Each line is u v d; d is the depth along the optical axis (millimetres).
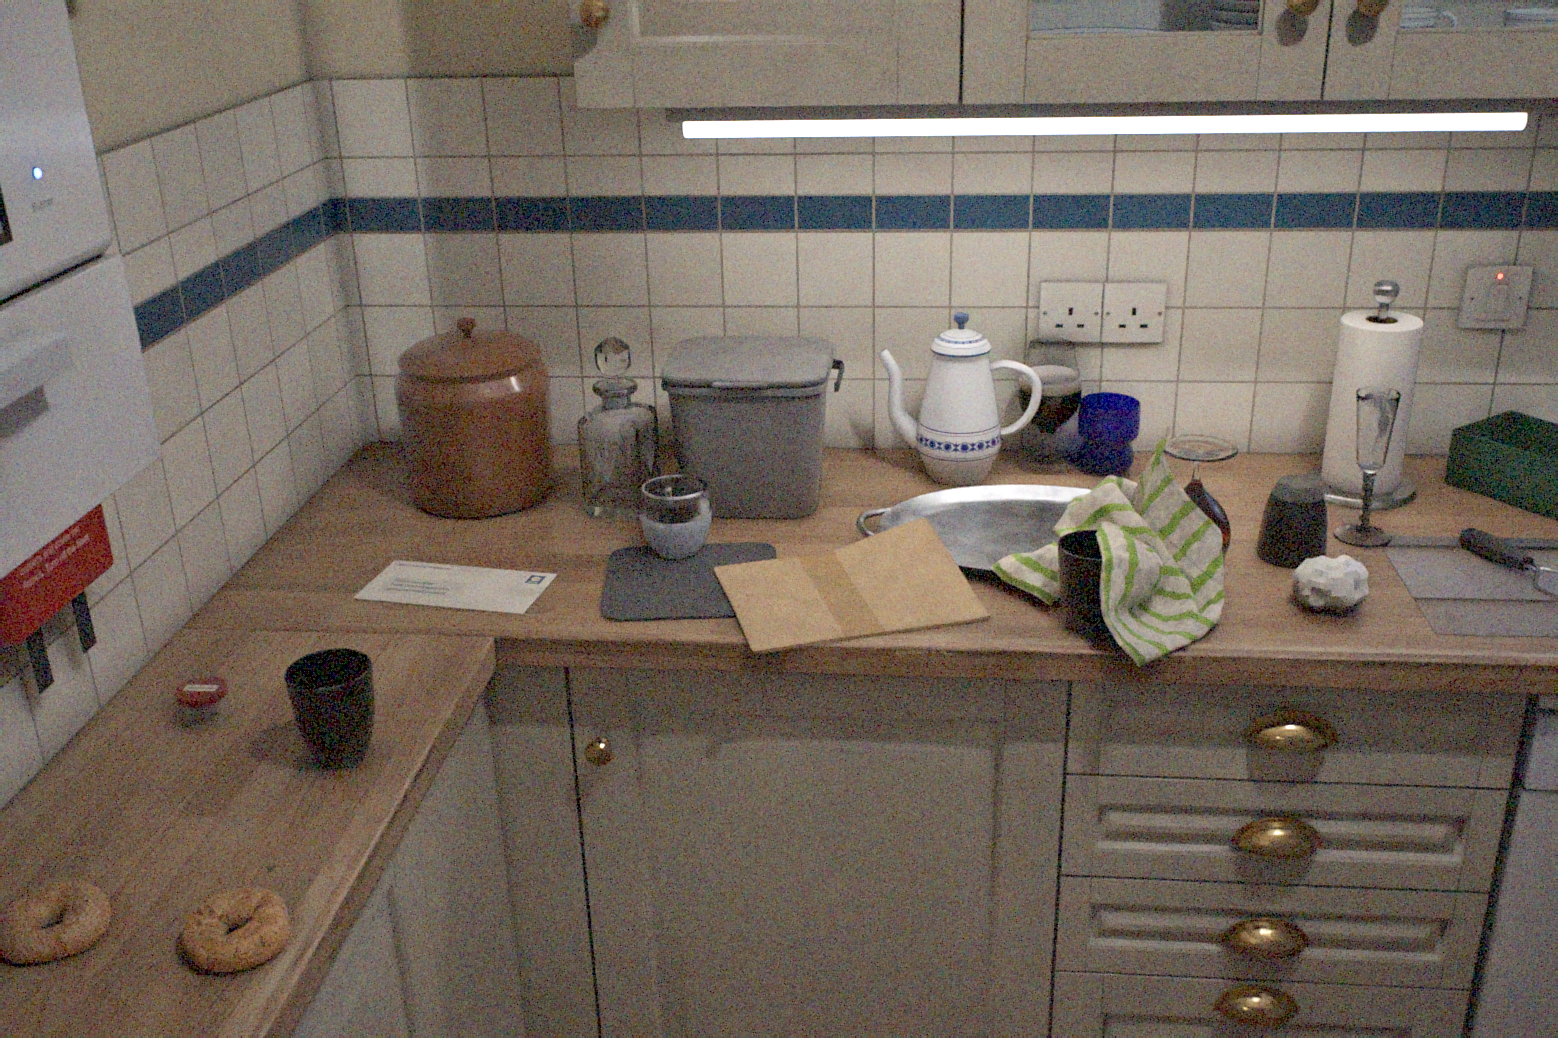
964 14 1699
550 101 2096
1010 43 1705
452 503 2034
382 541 1986
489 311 2228
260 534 1974
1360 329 1939
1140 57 1697
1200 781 1761
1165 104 1754
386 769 1481
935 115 1786
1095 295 2116
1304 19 1664
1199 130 1774
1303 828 1766
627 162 2119
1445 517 1968
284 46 2039
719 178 2115
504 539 1982
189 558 1787
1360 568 1715
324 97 2127
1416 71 1673
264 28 1978
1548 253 2040
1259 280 2094
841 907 1887
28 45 969
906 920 1884
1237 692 1710
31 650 1436
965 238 2113
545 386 2048
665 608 1777
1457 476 2055
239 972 1212
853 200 2106
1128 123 1775
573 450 2278
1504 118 1731
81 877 1333
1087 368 2169
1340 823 1770
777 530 1985
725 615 1758
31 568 1403
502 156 2134
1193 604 1698
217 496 1854
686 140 2098
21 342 951
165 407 1726
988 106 1776
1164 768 1759
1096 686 1726
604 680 1790
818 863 1864
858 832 1840
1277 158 2027
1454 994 1843
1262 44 1679
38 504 988
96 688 1593
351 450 2276
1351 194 2034
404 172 2158
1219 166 2039
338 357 2221
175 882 1323
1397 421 1974
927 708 1760
